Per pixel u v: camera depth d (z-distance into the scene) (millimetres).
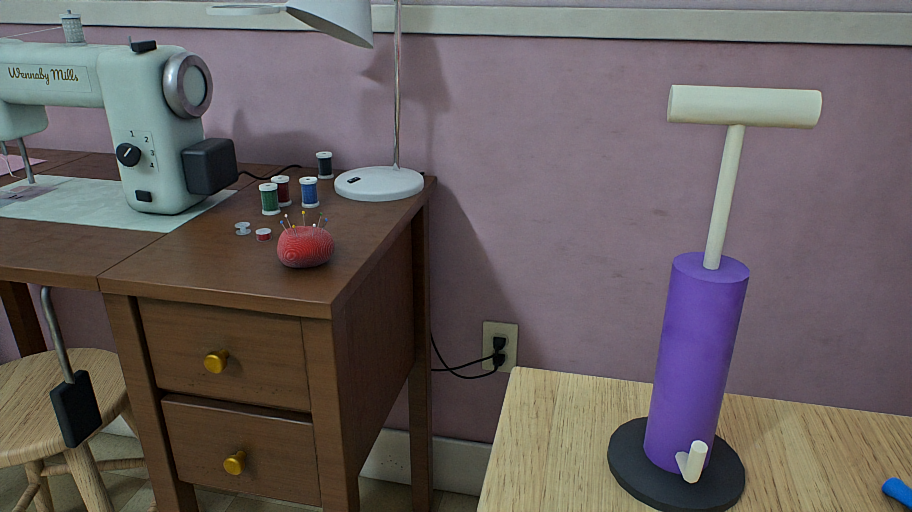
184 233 878
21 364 1128
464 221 1181
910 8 896
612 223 1120
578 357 1245
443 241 1207
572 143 1078
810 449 502
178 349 813
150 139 877
